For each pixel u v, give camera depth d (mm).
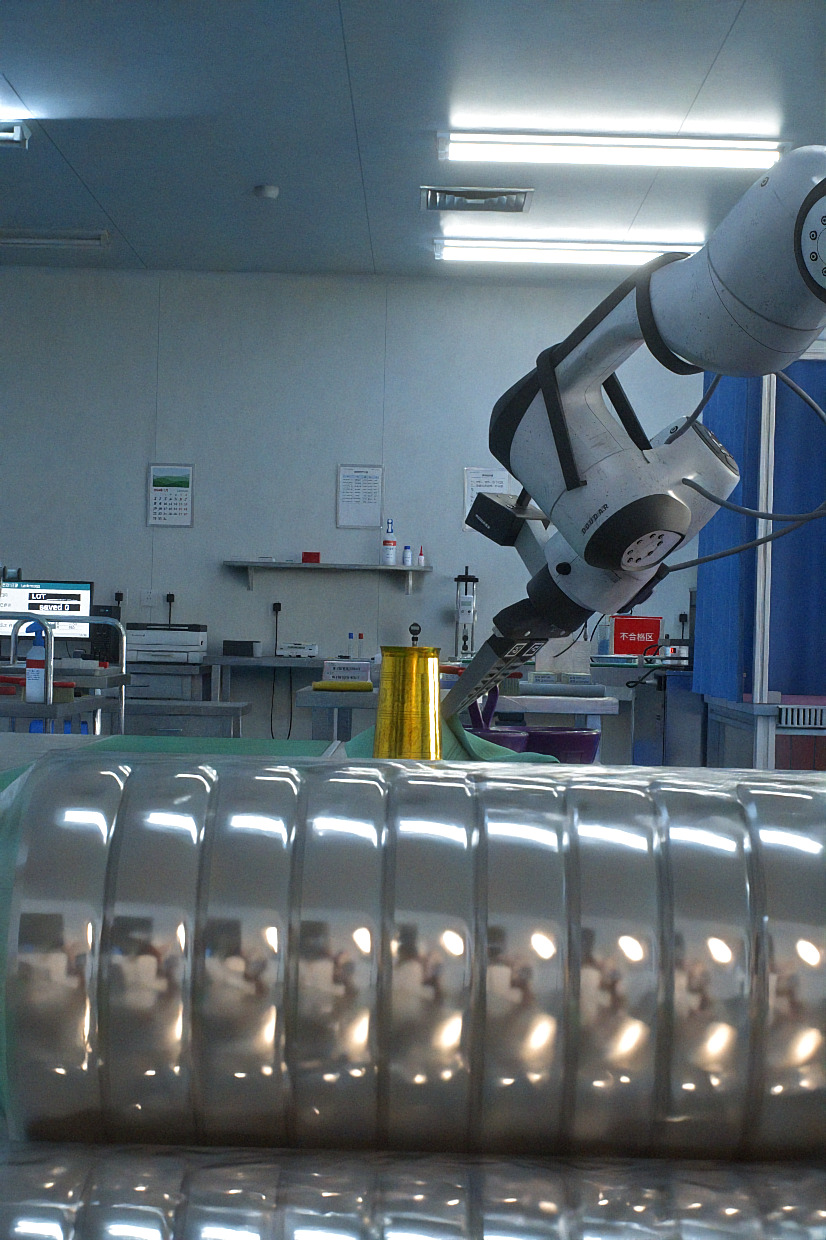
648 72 6917
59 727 8747
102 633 10456
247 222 9640
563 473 1778
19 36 6693
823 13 6220
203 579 10973
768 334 1606
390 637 10966
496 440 1822
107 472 10978
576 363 1760
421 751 1828
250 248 10292
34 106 7591
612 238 9786
